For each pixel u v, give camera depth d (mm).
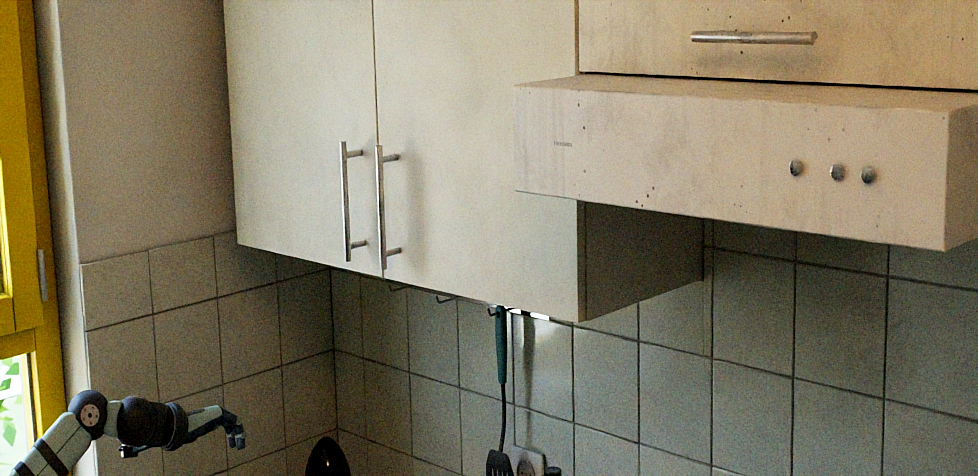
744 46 1546
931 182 1245
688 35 1604
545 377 2307
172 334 2463
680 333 2069
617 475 2212
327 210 2199
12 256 2286
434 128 1972
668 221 1942
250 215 2374
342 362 2748
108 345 2364
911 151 1255
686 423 2086
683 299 2055
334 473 2601
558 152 1595
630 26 1668
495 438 2427
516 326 2343
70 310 2359
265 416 2647
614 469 2215
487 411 2433
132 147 2368
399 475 2657
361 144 2107
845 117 1302
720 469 2049
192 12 2432
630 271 1884
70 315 2362
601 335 2194
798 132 1344
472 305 2422
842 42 1451
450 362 2491
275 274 2629
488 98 1877
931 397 1766
